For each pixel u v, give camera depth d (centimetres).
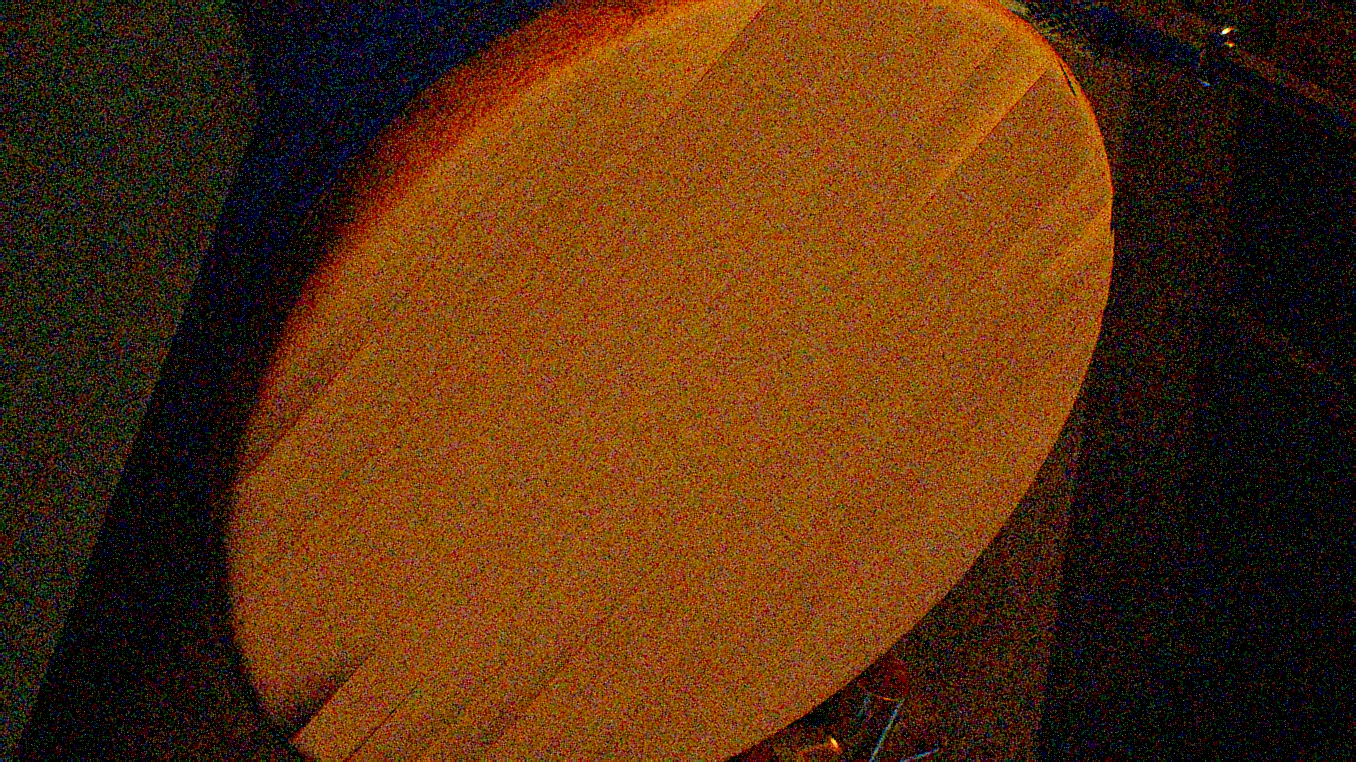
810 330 9.3
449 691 9.5
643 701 11.0
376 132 7.6
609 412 8.7
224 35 8.0
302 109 8.2
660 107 7.4
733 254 8.5
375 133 7.6
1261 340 193.1
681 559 10.1
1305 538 289.6
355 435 7.6
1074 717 277.1
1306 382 188.3
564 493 8.9
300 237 7.5
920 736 41.0
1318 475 271.1
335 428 7.5
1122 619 259.2
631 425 8.9
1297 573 300.9
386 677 9.1
